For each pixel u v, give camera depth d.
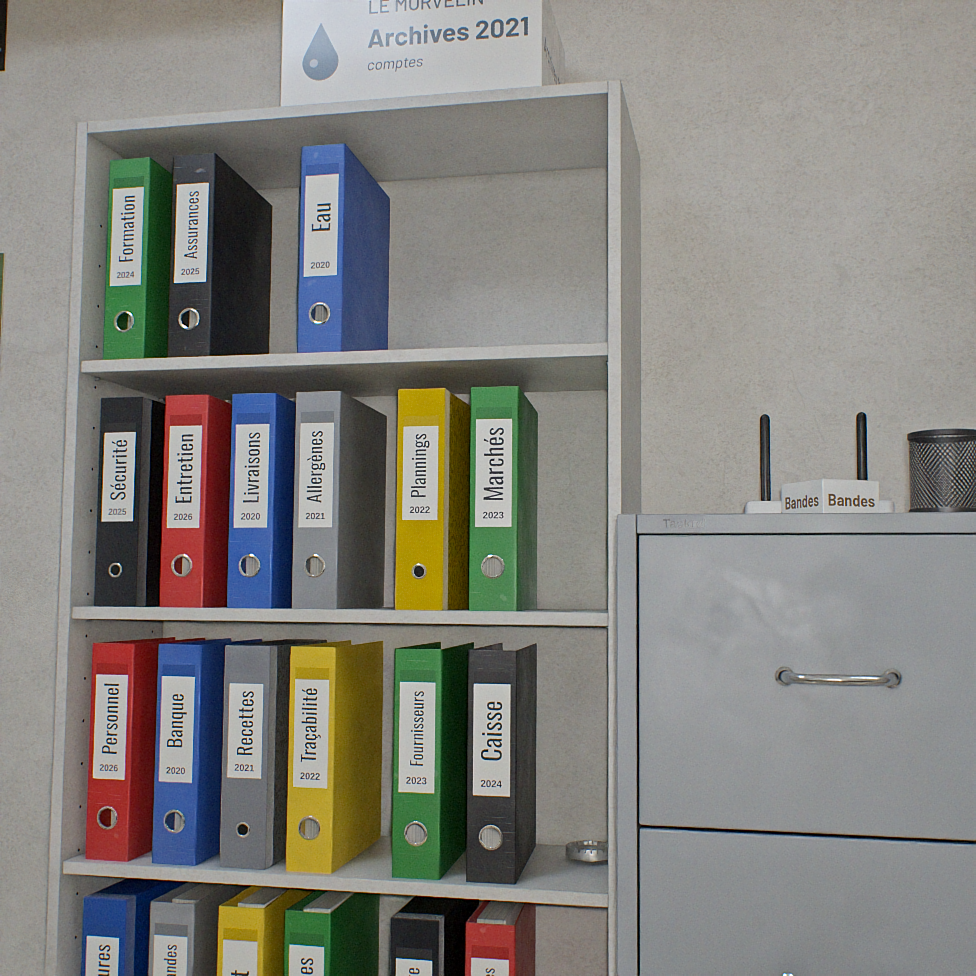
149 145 1.933
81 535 1.855
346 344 1.816
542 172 2.038
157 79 2.226
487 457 1.730
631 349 1.832
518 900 1.651
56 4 2.284
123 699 1.815
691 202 2.002
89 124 1.882
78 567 1.845
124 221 1.882
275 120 1.826
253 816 1.758
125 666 1.818
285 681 1.835
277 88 2.175
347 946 1.798
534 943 1.901
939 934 1.255
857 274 1.936
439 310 2.055
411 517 1.746
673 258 2.000
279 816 1.806
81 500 1.856
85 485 1.867
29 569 2.196
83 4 2.272
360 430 1.885
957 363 1.893
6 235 2.264
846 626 1.300
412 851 1.705
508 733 1.691
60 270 2.235
